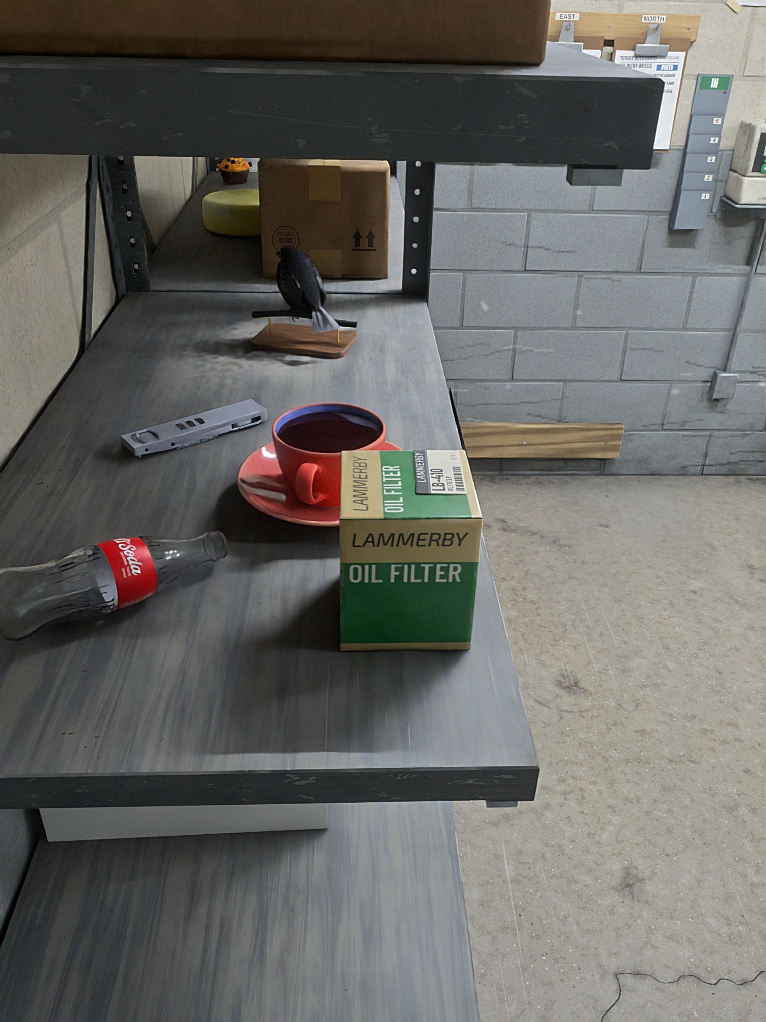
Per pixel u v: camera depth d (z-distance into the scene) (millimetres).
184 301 1225
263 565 684
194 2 320
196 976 778
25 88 304
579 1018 1595
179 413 915
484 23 331
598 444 3228
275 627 620
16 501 757
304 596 652
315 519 716
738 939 1735
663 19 2476
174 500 765
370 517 540
